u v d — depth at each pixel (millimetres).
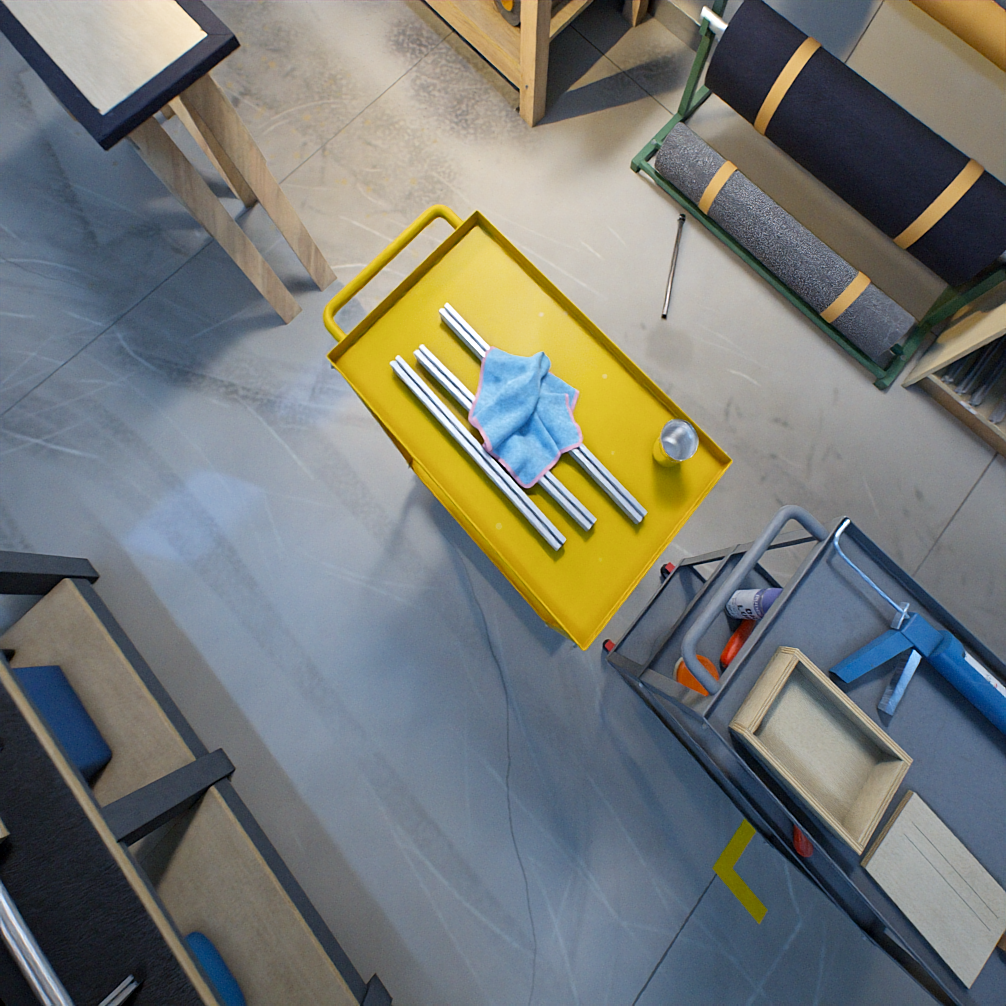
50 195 2001
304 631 1632
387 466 1761
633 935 1446
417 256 1955
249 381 1830
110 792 1411
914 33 1635
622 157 2069
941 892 690
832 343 1881
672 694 880
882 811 677
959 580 1684
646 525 875
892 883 691
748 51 1614
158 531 1703
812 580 796
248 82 2138
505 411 879
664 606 1529
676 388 1836
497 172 2048
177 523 1710
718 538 1711
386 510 1725
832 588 793
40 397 1809
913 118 1508
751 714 712
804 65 1559
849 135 1548
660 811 1519
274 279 1758
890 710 733
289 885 1399
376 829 1503
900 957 936
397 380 934
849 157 1571
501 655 1619
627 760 1550
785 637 775
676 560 1693
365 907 1458
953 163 1467
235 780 1531
